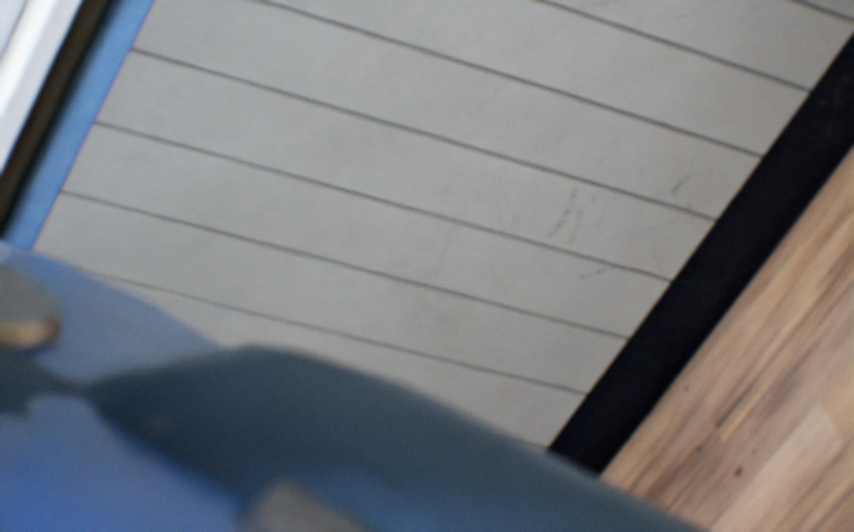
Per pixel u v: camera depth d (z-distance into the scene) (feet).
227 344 7.746
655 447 8.196
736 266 7.871
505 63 7.044
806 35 7.148
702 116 7.332
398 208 7.418
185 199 7.242
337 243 7.486
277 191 7.279
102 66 6.798
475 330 7.888
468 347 7.944
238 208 7.305
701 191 7.575
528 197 7.471
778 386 7.472
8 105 6.689
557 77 7.118
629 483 8.299
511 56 7.027
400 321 7.797
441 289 7.726
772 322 7.664
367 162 7.251
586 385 8.187
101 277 7.433
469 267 7.662
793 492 7.136
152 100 6.928
